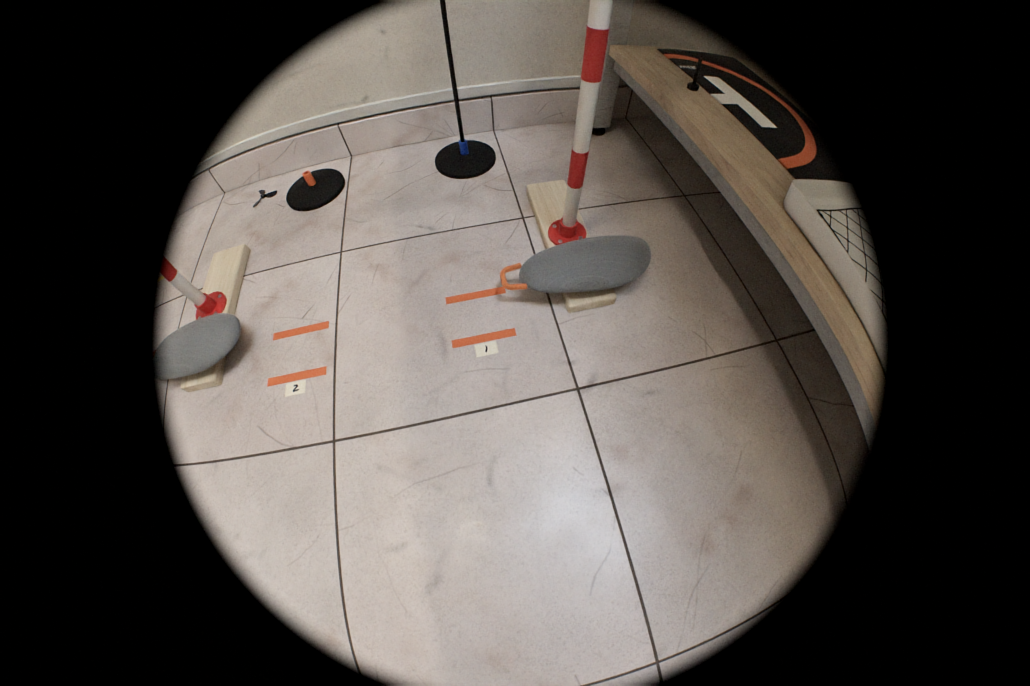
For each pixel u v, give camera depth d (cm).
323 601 29.2
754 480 34.5
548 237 48.8
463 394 39.6
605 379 40.4
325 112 54.2
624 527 32.9
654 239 51.0
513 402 39.1
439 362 41.6
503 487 34.8
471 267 48.5
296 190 56.0
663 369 40.9
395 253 50.0
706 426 37.6
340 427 37.8
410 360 41.7
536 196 53.0
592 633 28.3
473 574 31.0
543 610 29.4
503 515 33.6
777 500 33.4
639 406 38.8
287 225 53.7
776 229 28.8
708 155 35.2
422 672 26.4
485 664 27.0
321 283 47.5
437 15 44.7
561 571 31.1
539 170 58.9
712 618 28.2
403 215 53.8
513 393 39.6
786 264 30.0
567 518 33.4
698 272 48.0
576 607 29.5
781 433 36.9
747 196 31.3
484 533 32.8
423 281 47.4
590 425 37.8
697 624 28.1
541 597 30.0
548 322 44.2
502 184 57.1
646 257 42.7
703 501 33.8
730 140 34.7
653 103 44.4
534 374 40.7
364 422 38.1
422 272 48.2
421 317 44.6
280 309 45.5
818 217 25.1
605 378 40.5
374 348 42.5
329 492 34.4
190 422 37.5
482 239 51.1
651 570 30.8
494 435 37.4
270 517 32.8
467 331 43.6
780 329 43.5
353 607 29.1
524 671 26.7
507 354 42.0
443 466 35.8
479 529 32.9
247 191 59.1
